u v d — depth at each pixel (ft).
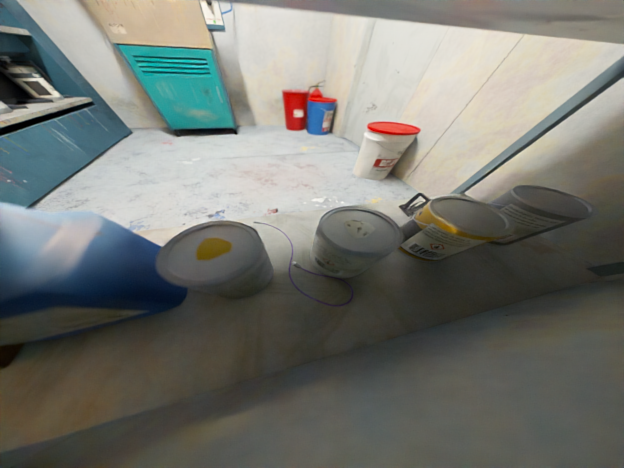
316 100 5.112
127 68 4.780
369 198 3.278
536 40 1.756
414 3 0.595
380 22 3.579
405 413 0.529
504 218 1.194
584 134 1.635
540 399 0.463
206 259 0.873
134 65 3.924
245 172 3.889
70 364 0.972
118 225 0.896
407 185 3.694
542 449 0.340
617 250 1.622
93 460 0.674
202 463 0.520
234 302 1.253
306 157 4.637
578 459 0.310
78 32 4.102
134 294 0.855
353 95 4.905
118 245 0.831
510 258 1.636
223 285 0.836
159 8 3.337
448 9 0.638
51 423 0.815
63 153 3.405
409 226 1.485
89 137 4.057
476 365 0.711
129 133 5.483
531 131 1.682
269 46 4.977
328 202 3.138
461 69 2.382
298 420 0.621
